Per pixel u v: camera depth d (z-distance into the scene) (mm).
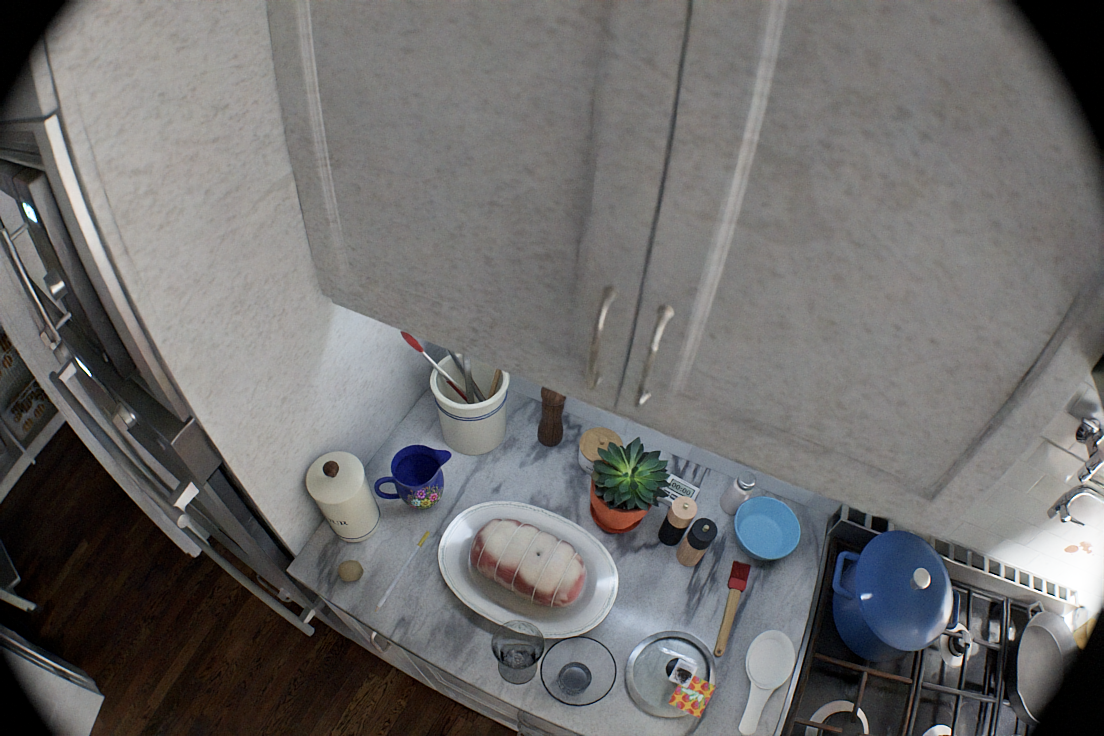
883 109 315
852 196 378
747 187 423
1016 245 312
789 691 821
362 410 1056
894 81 295
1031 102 232
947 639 867
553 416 1123
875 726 764
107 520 1845
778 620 923
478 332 703
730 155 403
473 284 659
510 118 480
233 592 1741
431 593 953
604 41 385
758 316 505
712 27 334
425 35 447
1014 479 757
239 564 1825
